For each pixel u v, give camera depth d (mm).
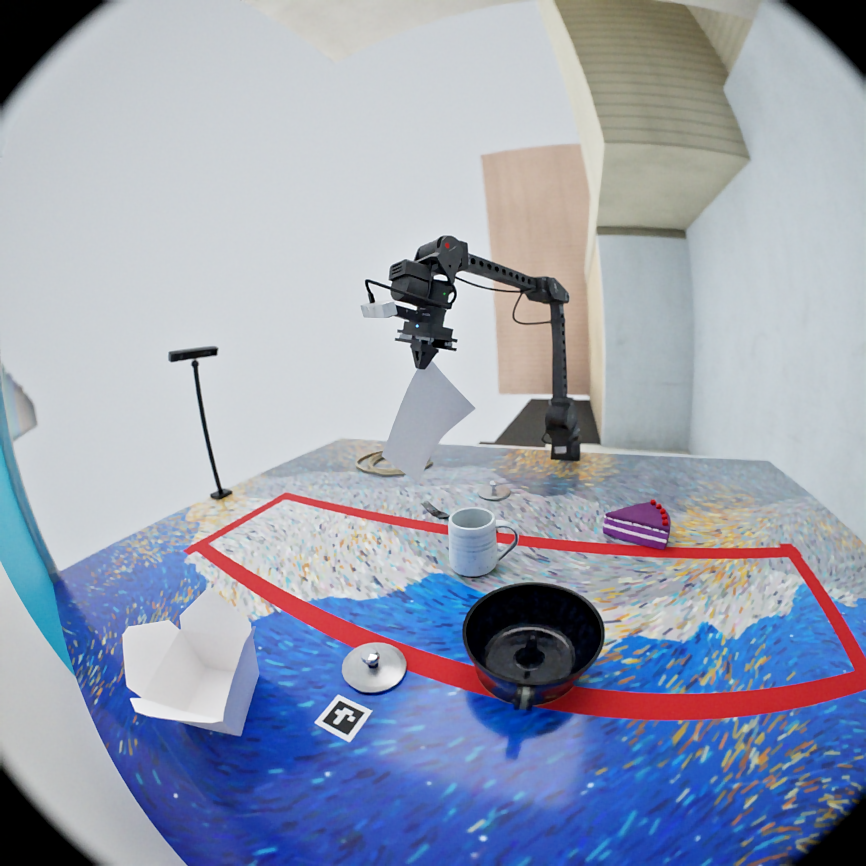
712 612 335
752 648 246
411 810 162
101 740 118
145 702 165
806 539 392
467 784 190
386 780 194
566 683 248
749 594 337
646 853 75
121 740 137
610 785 159
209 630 300
